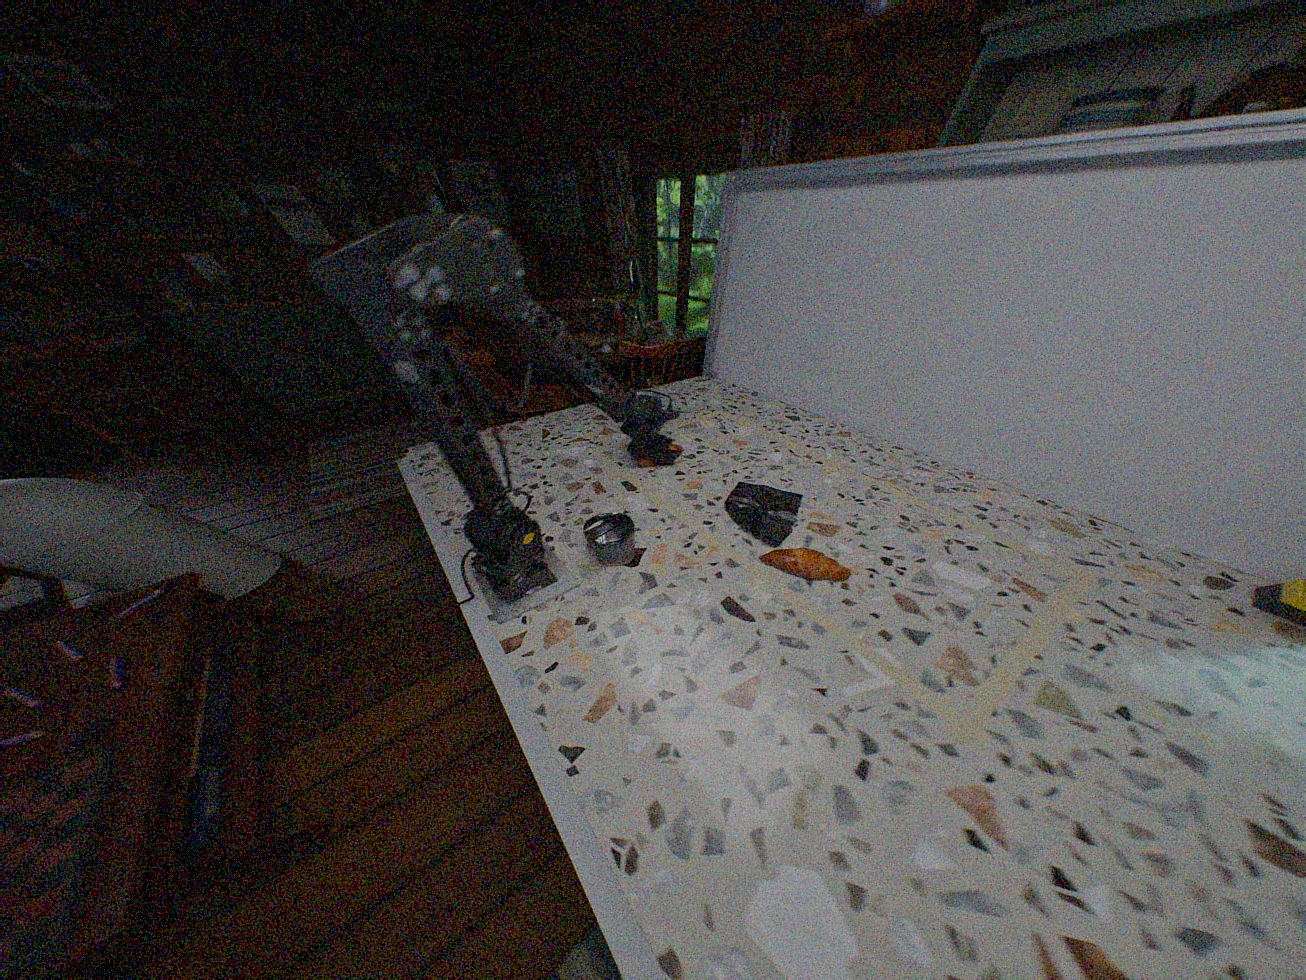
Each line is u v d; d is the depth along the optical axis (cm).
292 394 254.0
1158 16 59.9
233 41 168.5
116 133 168.8
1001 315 64.2
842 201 72.5
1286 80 56.7
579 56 162.3
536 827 82.8
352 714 102.0
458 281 25.1
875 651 48.8
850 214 72.7
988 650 48.9
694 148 145.5
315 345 241.8
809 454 89.7
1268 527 55.0
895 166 61.7
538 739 40.8
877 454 89.7
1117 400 59.4
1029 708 43.1
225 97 177.2
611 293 196.3
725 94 129.5
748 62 118.5
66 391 193.9
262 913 72.6
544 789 37.2
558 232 250.8
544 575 53.0
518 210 275.8
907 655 48.3
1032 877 32.0
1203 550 61.8
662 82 142.0
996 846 33.6
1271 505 53.6
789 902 30.9
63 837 53.3
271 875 76.8
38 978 43.7
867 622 52.3
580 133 188.4
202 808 73.0
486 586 56.2
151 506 109.5
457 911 72.8
